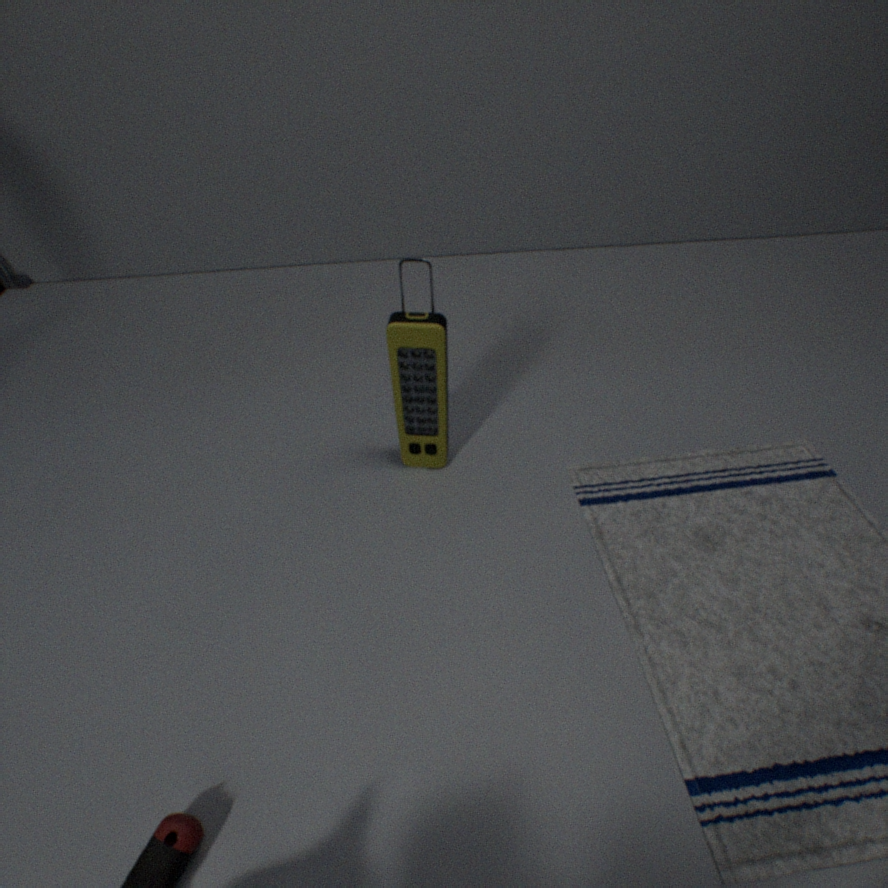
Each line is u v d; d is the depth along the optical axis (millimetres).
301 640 479
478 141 860
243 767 408
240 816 386
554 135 868
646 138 892
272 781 401
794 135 923
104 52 710
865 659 466
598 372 756
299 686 451
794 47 820
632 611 498
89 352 789
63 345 801
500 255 1009
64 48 702
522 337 816
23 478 614
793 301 896
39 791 397
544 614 498
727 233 1053
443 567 533
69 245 894
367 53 750
